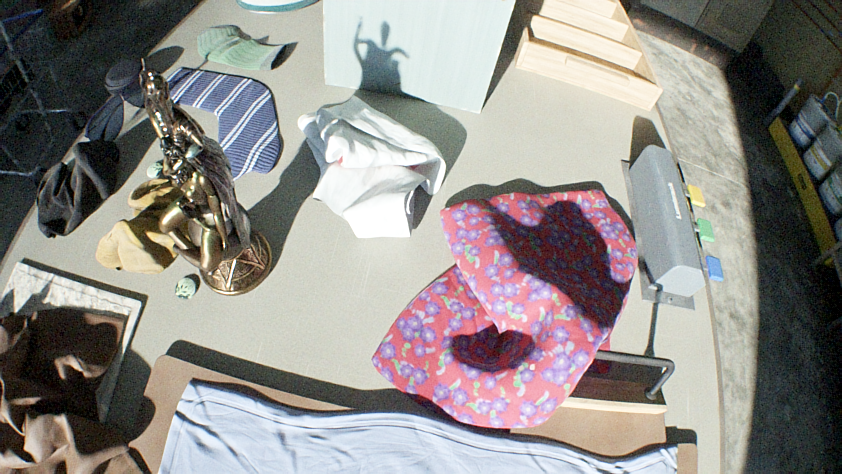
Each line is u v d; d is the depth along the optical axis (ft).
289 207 1.485
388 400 1.179
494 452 1.096
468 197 1.601
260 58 1.913
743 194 6.206
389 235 1.419
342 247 1.426
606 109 2.055
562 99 2.032
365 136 1.471
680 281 1.380
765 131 7.775
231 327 1.230
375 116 1.548
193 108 1.710
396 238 1.469
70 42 6.512
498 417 1.098
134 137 1.590
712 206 5.854
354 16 1.526
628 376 1.286
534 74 2.119
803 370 4.388
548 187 1.683
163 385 1.073
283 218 1.458
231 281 1.248
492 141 1.782
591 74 1.981
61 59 6.172
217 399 1.077
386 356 1.242
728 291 4.982
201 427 1.028
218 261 1.057
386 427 1.107
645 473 1.077
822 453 3.627
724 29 7.967
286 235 1.424
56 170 1.372
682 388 1.274
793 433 3.834
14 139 4.962
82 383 1.014
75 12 6.396
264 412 1.082
